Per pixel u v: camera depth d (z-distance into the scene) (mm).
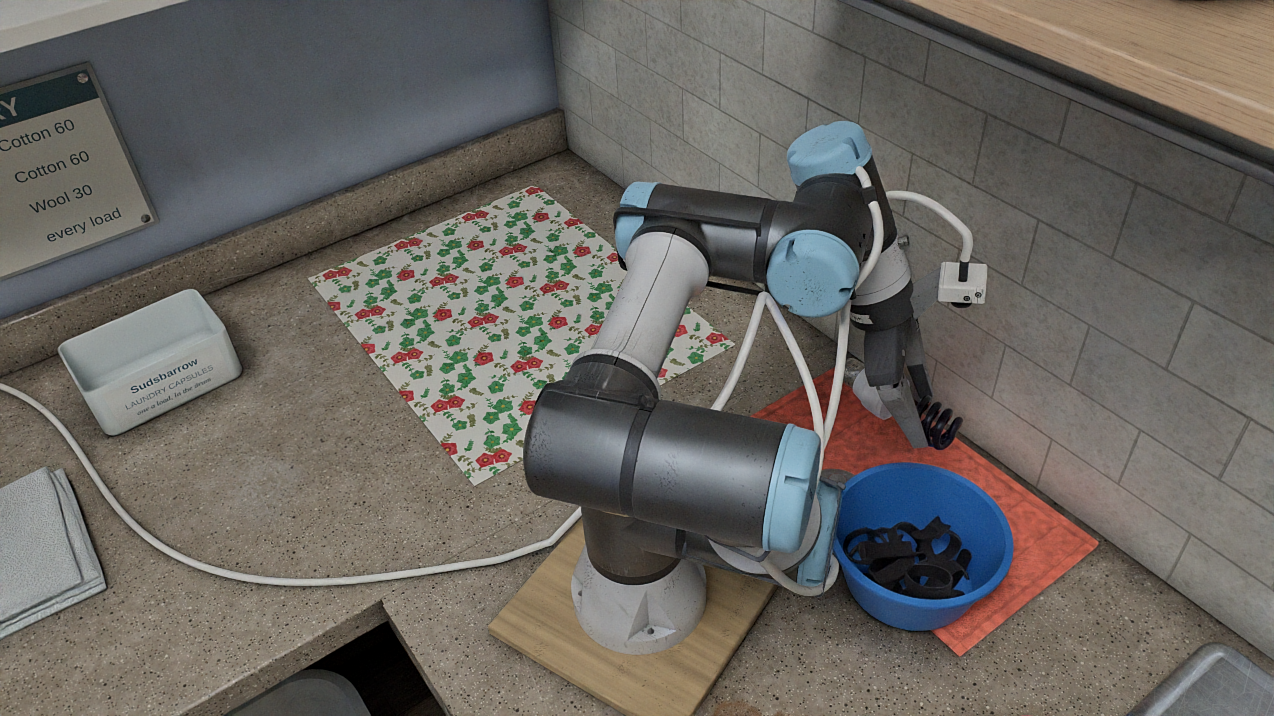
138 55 1185
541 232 1451
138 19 1165
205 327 1306
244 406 1211
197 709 925
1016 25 586
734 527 576
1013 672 904
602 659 918
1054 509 1037
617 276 1365
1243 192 739
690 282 714
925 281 832
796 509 560
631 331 662
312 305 1351
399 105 1422
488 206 1508
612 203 1499
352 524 1068
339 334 1303
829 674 911
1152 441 906
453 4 1389
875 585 882
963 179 958
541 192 1530
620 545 844
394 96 1410
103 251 1283
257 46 1261
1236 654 902
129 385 1156
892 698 891
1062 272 908
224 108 1278
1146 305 850
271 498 1100
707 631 935
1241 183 738
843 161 753
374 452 1144
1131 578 971
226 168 1321
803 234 700
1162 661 905
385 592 1001
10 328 1244
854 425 1134
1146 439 910
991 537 941
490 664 936
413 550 1038
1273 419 798
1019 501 1043
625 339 657
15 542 1045
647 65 1326
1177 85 522
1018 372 1007
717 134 1261
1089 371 931
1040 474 1044
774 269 704
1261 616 889
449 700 911
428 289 1364
